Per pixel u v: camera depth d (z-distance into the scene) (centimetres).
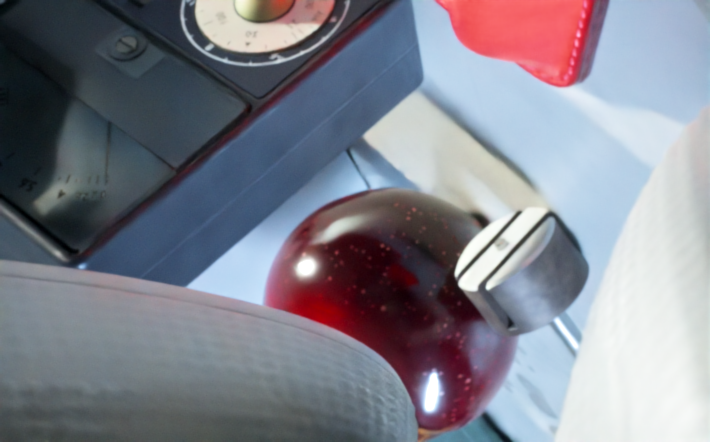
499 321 40.3
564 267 39.9
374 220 42.0
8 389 8.1
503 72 37.0
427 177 44.9
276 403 8.7
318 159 37.2
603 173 37.1
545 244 39.6
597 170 37.2
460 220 42.7
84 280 8.9
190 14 36.9
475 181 42.7
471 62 37.8
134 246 34.3
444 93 40.1
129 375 8.4
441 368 41.4
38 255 34.3
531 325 40.0
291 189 37.1
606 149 36.1
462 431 55.6
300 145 36.5
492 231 41.3
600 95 34.5
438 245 41.6
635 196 36.8
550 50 32.9
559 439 5.4
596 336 5.2
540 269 39.5
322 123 36.7
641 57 32.2
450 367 41.4
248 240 46.4
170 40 36.6
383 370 9.4
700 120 5.6
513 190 41.4
